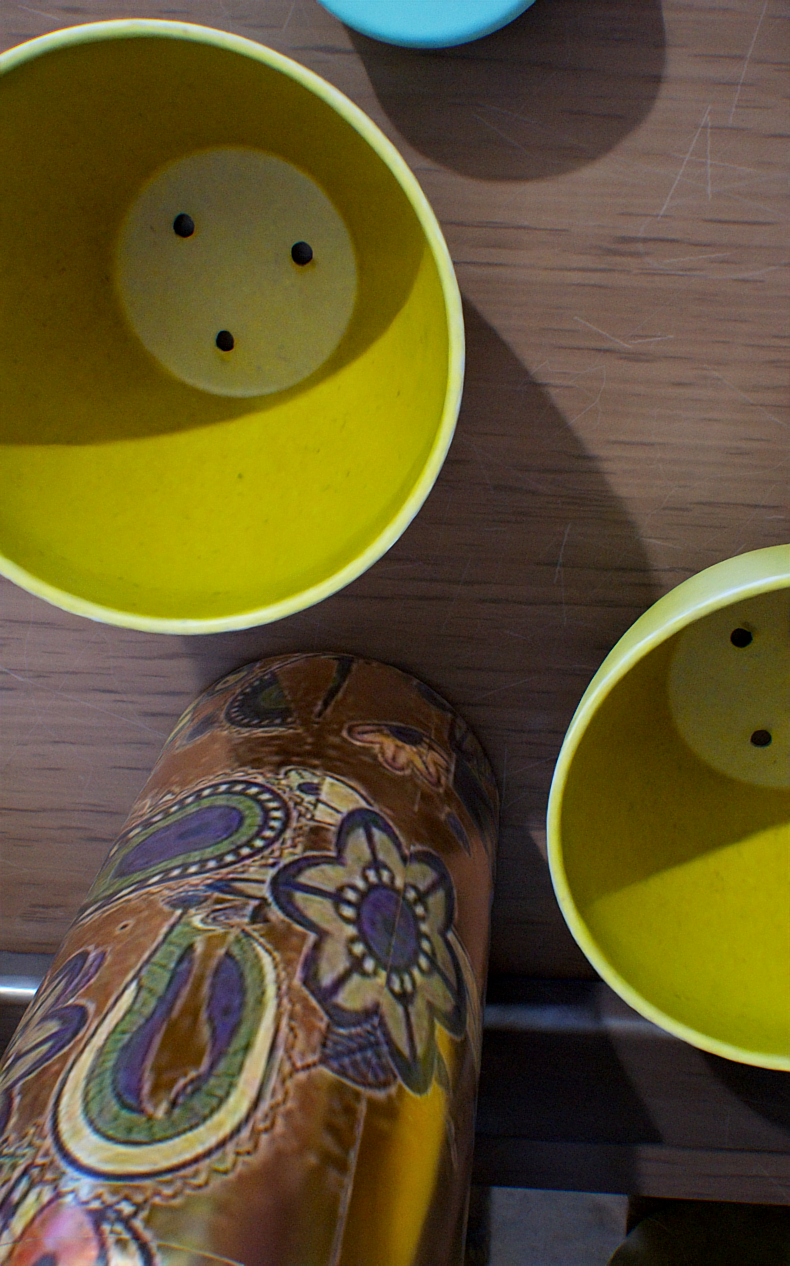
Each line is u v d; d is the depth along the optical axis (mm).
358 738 320
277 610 280
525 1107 379
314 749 312
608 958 303
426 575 351
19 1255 192
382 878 280
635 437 335
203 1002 236
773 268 320
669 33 305
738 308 323
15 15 315
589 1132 380
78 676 368
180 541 306
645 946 316
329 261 323
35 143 288
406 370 301
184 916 258
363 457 305
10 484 296
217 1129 212
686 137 312
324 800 295
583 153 315
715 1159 350
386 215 298
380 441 302
